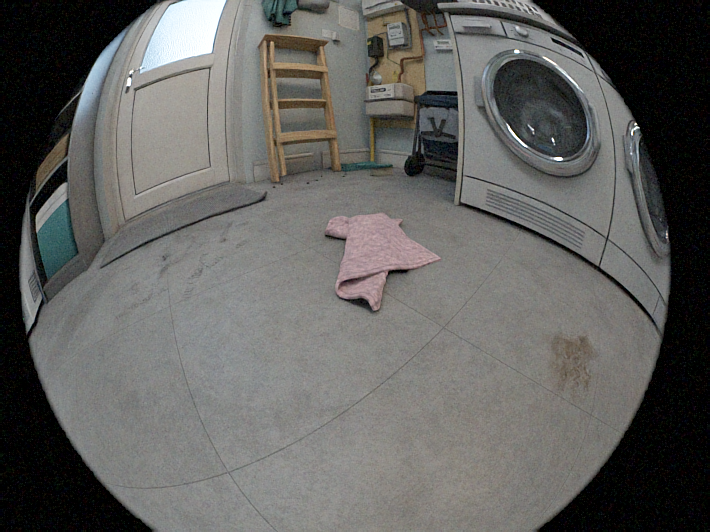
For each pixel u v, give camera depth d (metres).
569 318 0.259
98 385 0.138
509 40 0.254
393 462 0.147
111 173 0.693
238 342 0.273
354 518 0.095
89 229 0.495
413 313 0.318
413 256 0.445
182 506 0.059
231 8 0.512
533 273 0.389
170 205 1.045
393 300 0.344
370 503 0.110
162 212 0.886
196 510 0.064
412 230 0.565
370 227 0.481
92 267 0.460
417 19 0.754
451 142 0.978
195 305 0.331
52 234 0.223
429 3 0.498
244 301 0.344
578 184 0.365
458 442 0.152
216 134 1.115
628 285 0.236
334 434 0.176
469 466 0.125
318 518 0.094
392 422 0.185
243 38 0.724
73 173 0.259
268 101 0.940
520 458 0.108
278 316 0.318
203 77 0.840
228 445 0.151
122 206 0.859
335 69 1.189
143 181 0.916
